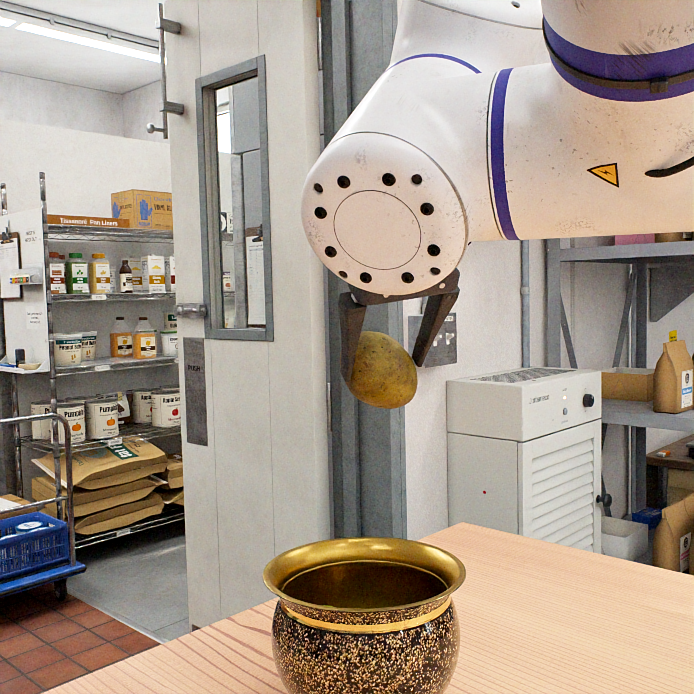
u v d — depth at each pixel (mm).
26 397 3850
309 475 1680
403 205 404
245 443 1830
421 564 842
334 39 1583
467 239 415
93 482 3639
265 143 1699
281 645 737
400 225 413
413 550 855
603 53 322
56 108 6583
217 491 1922
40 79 6473
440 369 1710
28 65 6089
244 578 1870
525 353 1951
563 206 410
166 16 1931
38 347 3489
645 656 887
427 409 1679
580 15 312
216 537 1939
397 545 867
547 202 411
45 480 3738
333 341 1666
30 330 3535
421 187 394
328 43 1614
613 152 372
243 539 1862
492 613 1015
